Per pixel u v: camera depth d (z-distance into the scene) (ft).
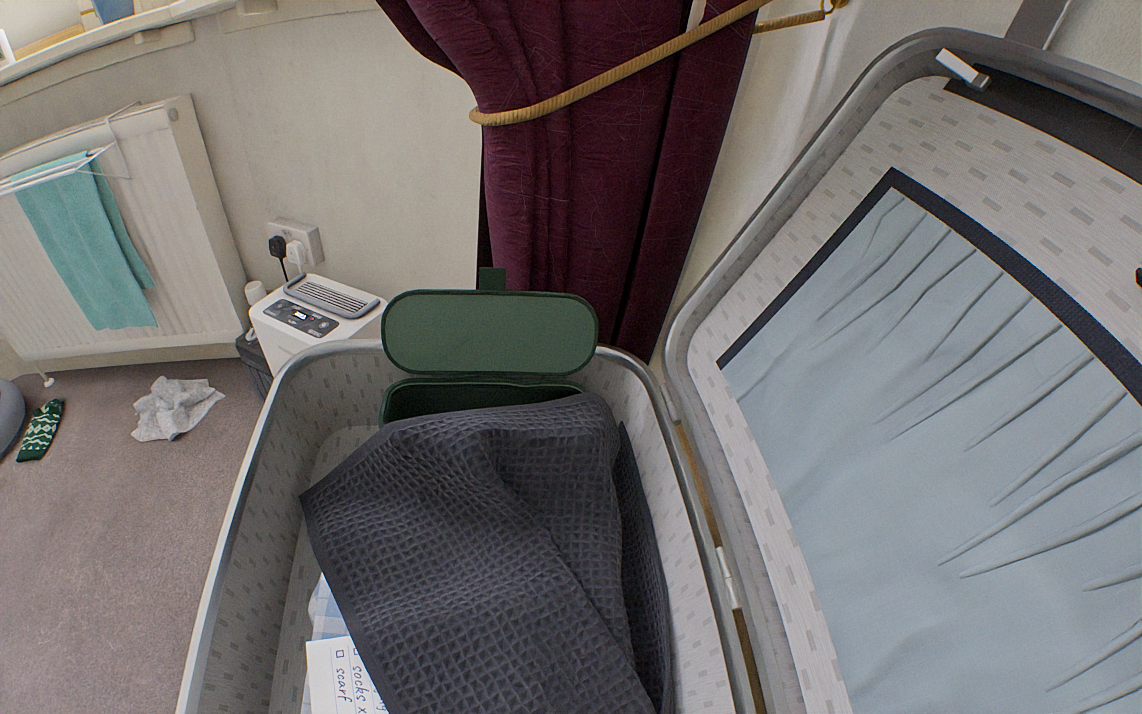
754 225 0.967
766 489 0.898
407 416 1.419
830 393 0.774
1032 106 0.348
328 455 1.509
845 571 0.669
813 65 0.967
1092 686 0.250
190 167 2.272
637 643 1.138
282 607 1.147
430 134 1.857
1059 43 0.295
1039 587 0.352
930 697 0.456
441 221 2.217
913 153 0.589
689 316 1.216
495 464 1.147
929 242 0.566
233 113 2.309
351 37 1.618
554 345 1.227
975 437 0.482
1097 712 0.233
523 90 0.968
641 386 1.306
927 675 0.473
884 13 0.651
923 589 0.521
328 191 2.457
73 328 3.071
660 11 0.816
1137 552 0.237
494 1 0.776
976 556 0.451
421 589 1.050
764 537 0.875
